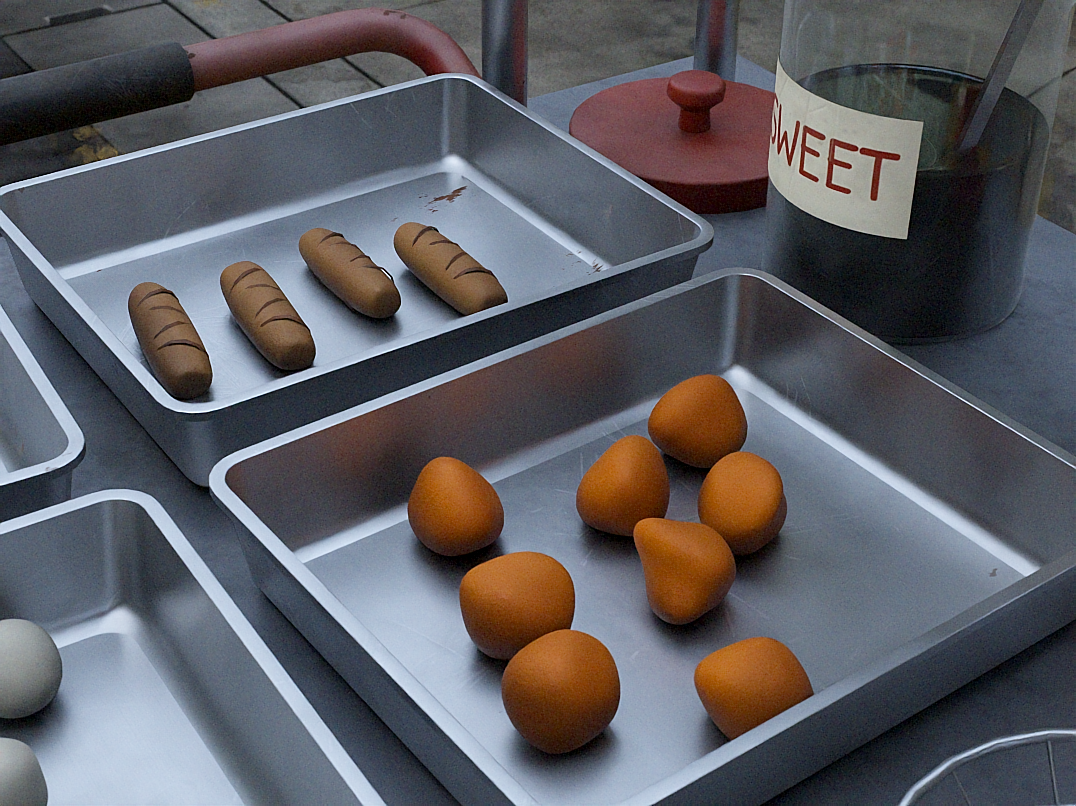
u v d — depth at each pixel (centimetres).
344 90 291.3
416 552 59.8
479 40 309.6
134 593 56.6
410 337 63.4
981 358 71.2
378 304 71.3
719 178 80.7
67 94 94.2
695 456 62.9
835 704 48.3
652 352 66.6
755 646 51.6
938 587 58.6
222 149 77.5
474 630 54.4
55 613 55.8
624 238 75.0
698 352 68.0
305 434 58.3
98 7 321.0
